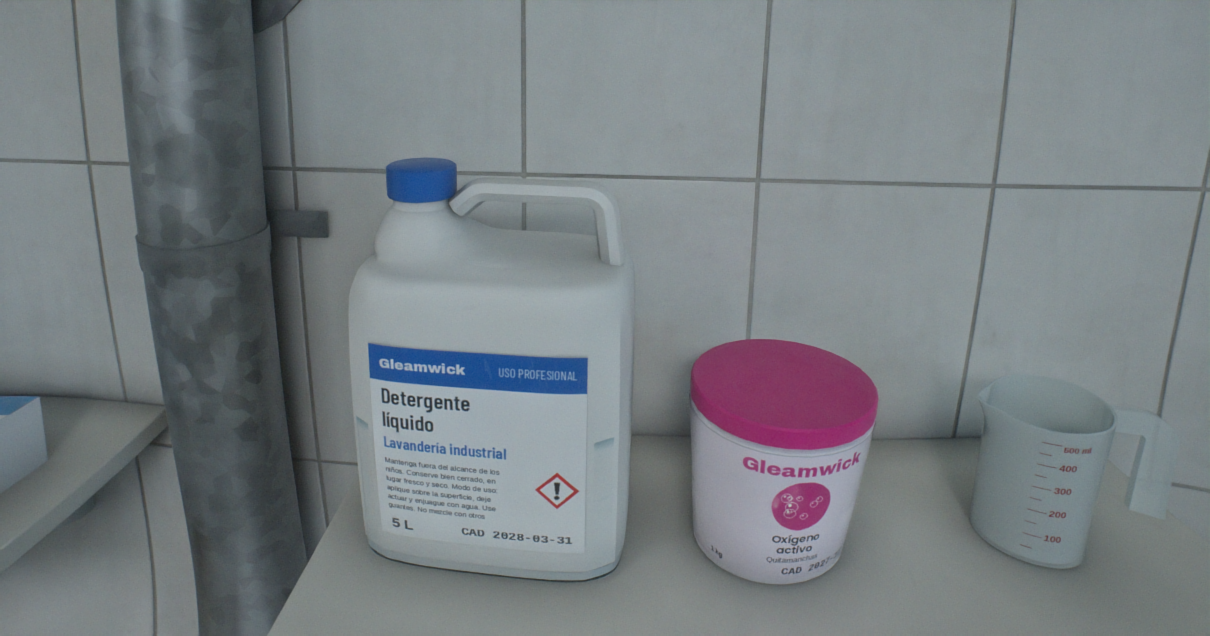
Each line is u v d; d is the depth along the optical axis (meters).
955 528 0.523
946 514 0.540
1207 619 0.470
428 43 0.595
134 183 0.523
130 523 0.707
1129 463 0.650
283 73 0.605
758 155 0.605
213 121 0.519
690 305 0.633
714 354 0.535
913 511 0.546
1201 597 0.484
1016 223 0.607
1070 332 0.625
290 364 0.660
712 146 0.604
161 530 0.707
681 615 0.448
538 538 0.467
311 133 0.614
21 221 0.643
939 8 0.574
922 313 0.626
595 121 0.603
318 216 0.625
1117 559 0.497
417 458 0.464
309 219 0.626
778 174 0.606
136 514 0.704
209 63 0.510
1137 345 0.625
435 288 0.446
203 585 0.591
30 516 0.524
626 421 0.478
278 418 0.601
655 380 0.649
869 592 0.463
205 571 0.585
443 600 0.457
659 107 0.599
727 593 0.467
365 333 0.457
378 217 0.628
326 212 0.624
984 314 0.624
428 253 0.469
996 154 0.597
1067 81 0.581
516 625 0.438
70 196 0.636
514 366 0.444
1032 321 0.624
